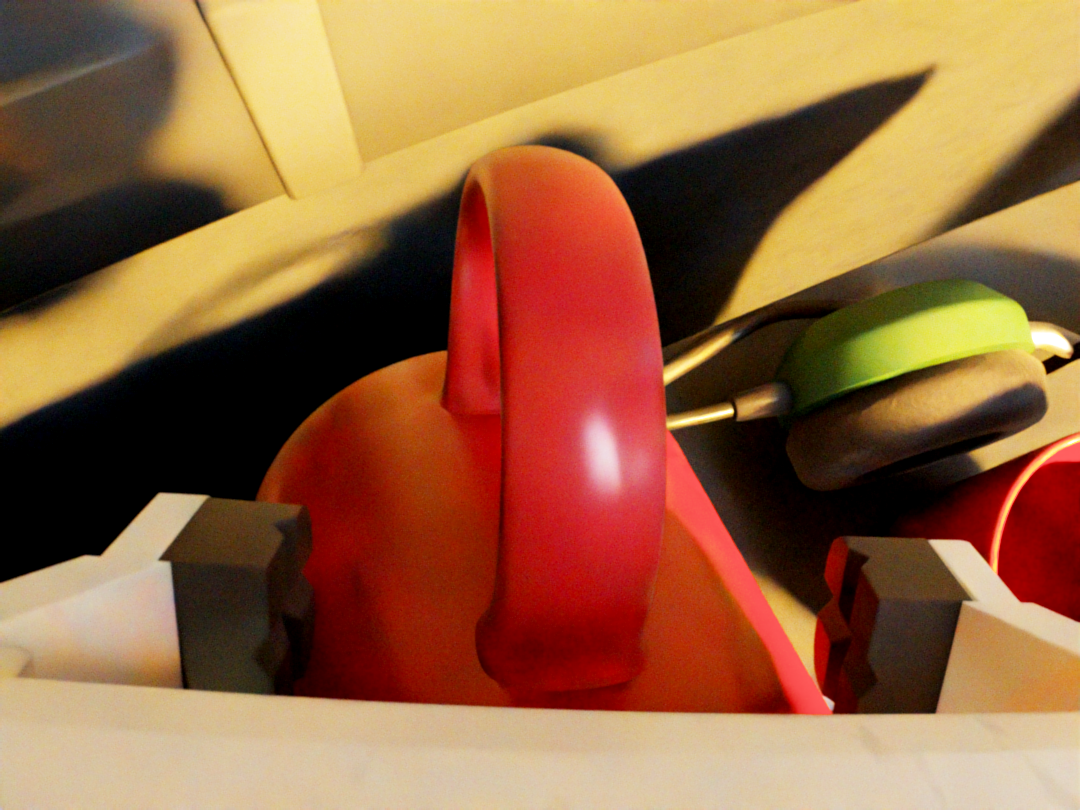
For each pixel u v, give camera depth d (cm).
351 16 19.4
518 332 8.4
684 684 9.6
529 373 8.3
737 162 50.1
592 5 23.5
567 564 8.5
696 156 46.9
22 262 20.8
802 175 56.9
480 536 11.1
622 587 8.8
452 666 9.3
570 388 8.3
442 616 9.9
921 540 10.9
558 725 5.3
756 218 60.6
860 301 29.2
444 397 14.0
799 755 5.3
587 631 8.9
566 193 9.5
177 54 17.6
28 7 16.3
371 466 12.8
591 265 8.9
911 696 9.9
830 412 28.7
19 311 29.2
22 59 16.1
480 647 9.4
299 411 52.6
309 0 18.1
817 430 29.0
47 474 42.2
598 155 41.6
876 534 35.1
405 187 35.8
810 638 33.9
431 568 10.6
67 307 30.7
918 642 9.6
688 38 27.4
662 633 10.3
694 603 11.2
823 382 28.7
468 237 13.4
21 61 16.1
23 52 16.2
